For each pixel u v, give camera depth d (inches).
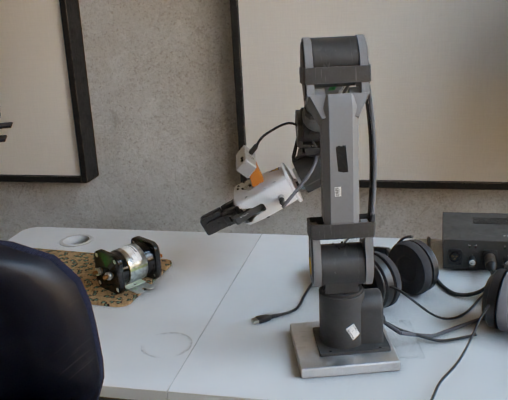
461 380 38.98
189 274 54.08
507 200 77.33
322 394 38.42
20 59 81.11
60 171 84.52
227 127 81.43
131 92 82.56
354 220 39.32
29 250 18.67
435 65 71.97
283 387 39.23
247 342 44.06
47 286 18.36
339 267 39.80
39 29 79.53
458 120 73.11
